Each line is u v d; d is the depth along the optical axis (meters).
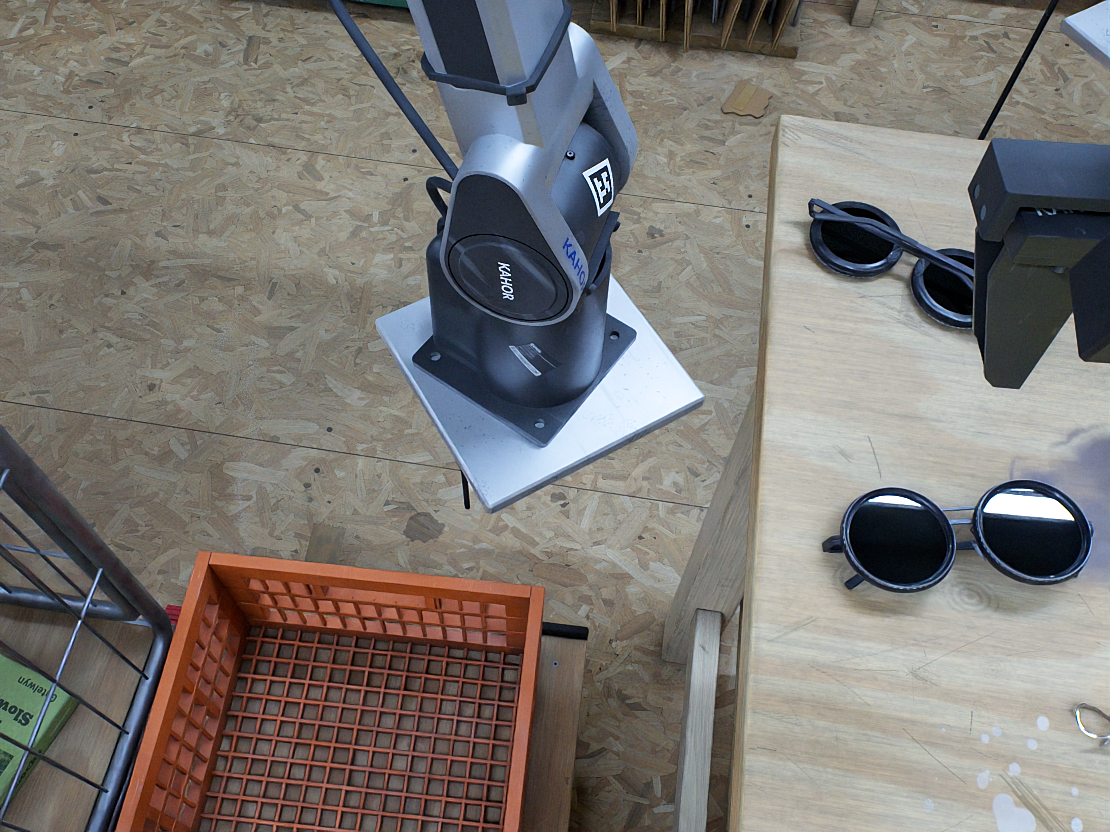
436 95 1.915
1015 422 0.555
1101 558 0.515
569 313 0.433
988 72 1.990
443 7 0.344
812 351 0.575
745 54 1.996
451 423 0.532
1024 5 2.095
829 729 0.469
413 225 1.753
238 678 1.181
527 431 0.527
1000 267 0.335
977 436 0.550
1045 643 0.493
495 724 1.152
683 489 1.512
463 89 0.372
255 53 1.959
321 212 1.762
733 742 1.098
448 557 1.447
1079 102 1.954
